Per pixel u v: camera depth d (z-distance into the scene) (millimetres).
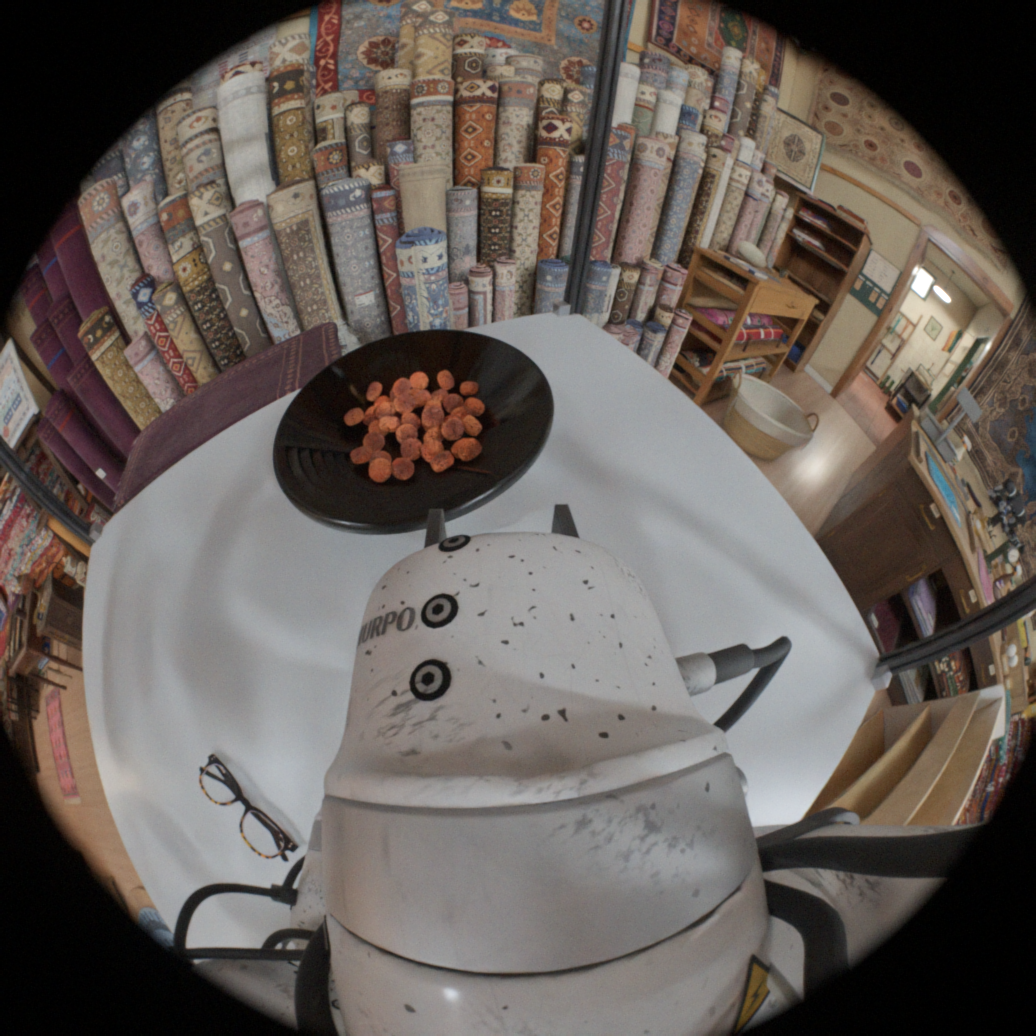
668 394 509
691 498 397
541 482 393
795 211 1266
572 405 469
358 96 400
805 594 333
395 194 663
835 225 1128
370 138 562
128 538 297
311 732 233
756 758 232
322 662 270
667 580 338
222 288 564
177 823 112
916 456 622
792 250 1724
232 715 220
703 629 311
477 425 395
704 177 818
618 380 514
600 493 391
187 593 278
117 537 293
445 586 60
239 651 259
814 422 1928
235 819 154
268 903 98
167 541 309
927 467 610
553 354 540
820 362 2243
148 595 262
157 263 357
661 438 449
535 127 608
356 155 598
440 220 729
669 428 462
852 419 2152
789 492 1485
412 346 443
